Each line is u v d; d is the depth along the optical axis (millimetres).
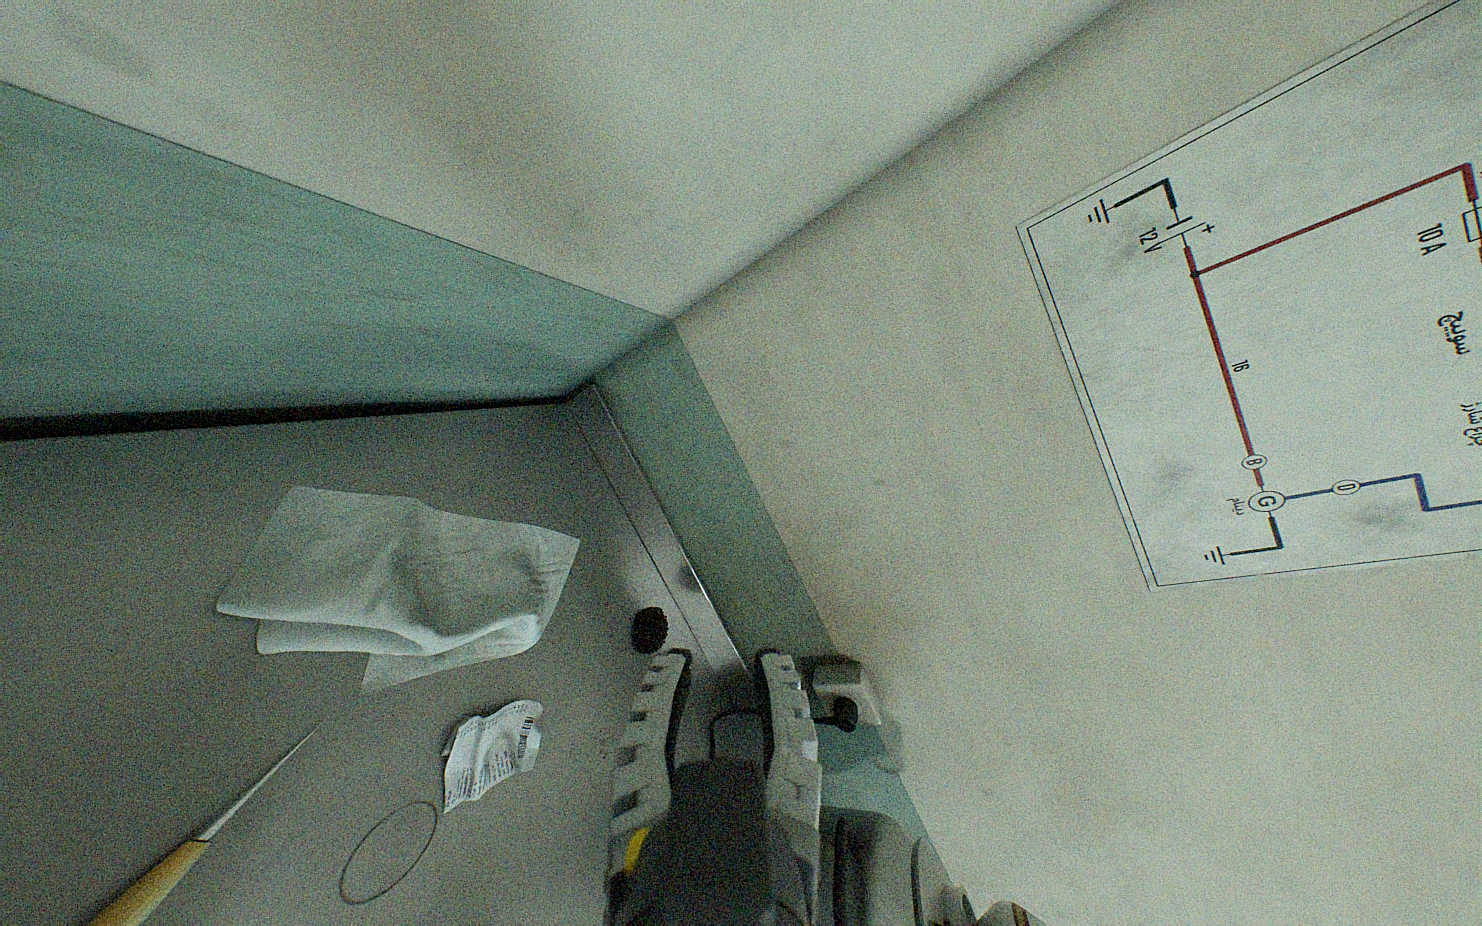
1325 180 230
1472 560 255
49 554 181
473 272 227
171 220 137
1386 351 242
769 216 312
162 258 147
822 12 166
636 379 488
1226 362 271
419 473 336
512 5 121
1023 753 435
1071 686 389
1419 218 222
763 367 414
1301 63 222
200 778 192
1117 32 245
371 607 251
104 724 177
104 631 185
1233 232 251
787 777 100
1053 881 475
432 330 265
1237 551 302
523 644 351
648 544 562
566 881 313
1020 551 368
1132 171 261
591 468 532
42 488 186
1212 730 350
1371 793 317
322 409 304
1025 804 456
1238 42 228
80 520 191
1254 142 237
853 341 369
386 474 314
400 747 259
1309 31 217
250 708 213
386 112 134
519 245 223
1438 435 244
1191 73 238
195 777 191
